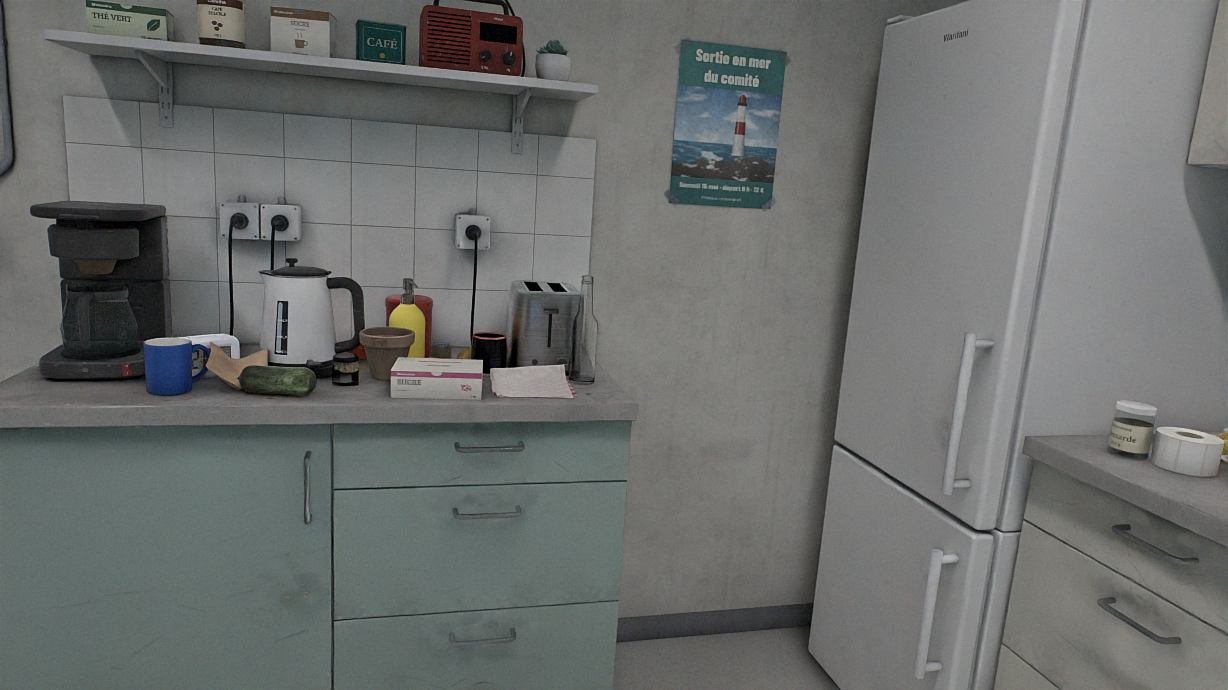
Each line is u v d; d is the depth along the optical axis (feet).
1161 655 4.375
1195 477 4.608
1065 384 5.330
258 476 4.949
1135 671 4.528
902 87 6.284
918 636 5.986
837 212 7.453
